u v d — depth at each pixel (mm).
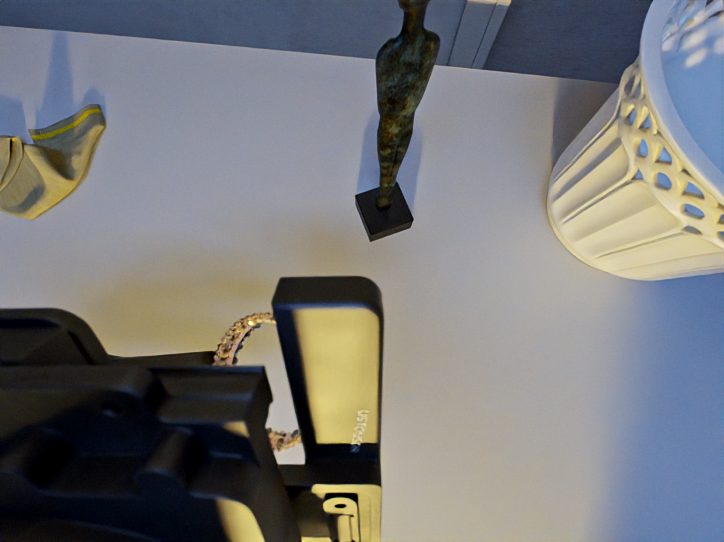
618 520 267
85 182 352
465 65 544
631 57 611
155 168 354
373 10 482
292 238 332
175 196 346
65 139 362
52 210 344
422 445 283
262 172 351
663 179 323
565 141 354
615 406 288
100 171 355
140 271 326
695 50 238
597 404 289
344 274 322
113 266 328
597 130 247
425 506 272
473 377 296
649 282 315
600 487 273
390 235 331
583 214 266
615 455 279
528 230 330
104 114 373
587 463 278
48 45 399
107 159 358
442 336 306
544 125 359
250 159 355
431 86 374
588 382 293
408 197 341
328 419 68
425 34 137
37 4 540
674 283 314
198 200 344
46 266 329
